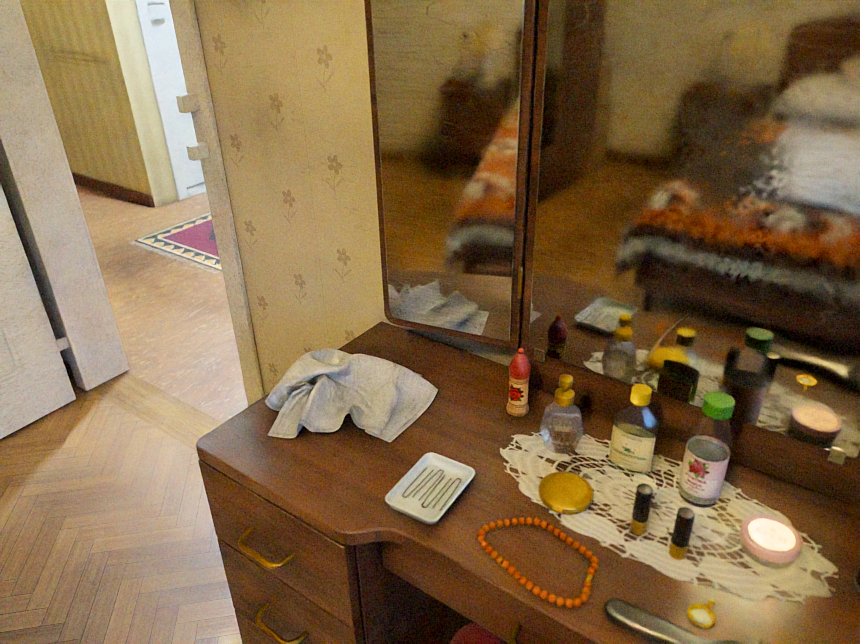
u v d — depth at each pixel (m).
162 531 1.797
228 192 1.431
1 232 1.979
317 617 0.971
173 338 2.665
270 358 1.604
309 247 1.349
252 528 0.976
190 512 1.853
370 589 0.924
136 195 4.016
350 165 1.189
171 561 1.710
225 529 1.038
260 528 0.962
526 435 0.974
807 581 0.751
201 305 2.900
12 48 1.898
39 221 2.081
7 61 1.897
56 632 1.546
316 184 1.261
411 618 1.055
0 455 2.083
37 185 2.048
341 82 1.123
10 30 1.883
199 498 1.898
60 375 2.245
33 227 2.072
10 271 2.028
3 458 2.071
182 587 1.641
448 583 0.846
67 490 1.942
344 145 1.178
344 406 1.023
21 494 1.934
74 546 1.762
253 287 1.523
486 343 1.173
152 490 1.931
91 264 2.251
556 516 0.840
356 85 1.107
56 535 1.797
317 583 0.927
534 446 0.953
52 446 2.113
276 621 1.067
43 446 2.114
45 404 2.229
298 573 0.949
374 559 0.910
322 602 0.942
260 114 1.272
